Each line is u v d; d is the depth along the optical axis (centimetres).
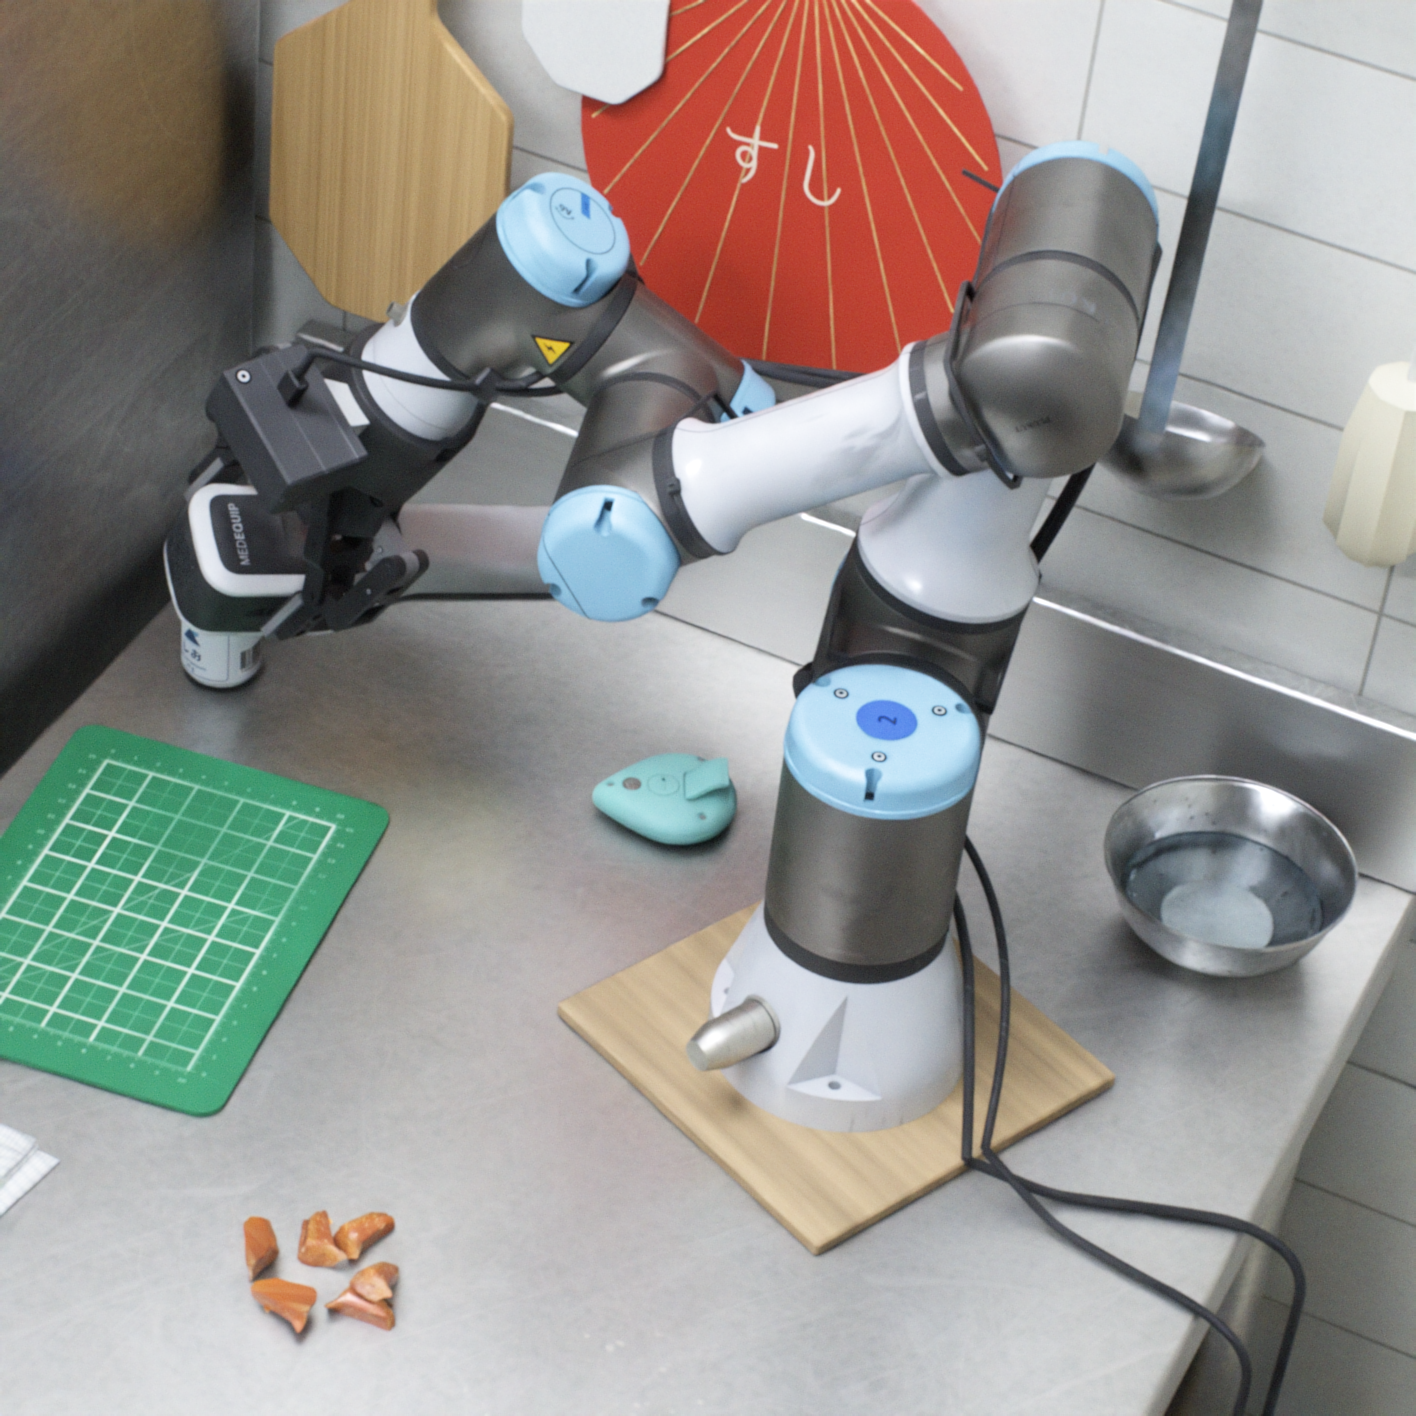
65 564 217.4
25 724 219.7
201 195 217.0
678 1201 195.3
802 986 195.6
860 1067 197.1
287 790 214.5
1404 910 215.6
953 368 178.5
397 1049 201.3
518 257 190.4
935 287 205.9
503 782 217.0
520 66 214.5
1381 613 210.0
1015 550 195.5
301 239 221.5
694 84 205.4
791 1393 186.9
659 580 185.1
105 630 224.9
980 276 183.4
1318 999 209.8
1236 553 211.9
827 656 196.2
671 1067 200.8
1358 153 195.5
